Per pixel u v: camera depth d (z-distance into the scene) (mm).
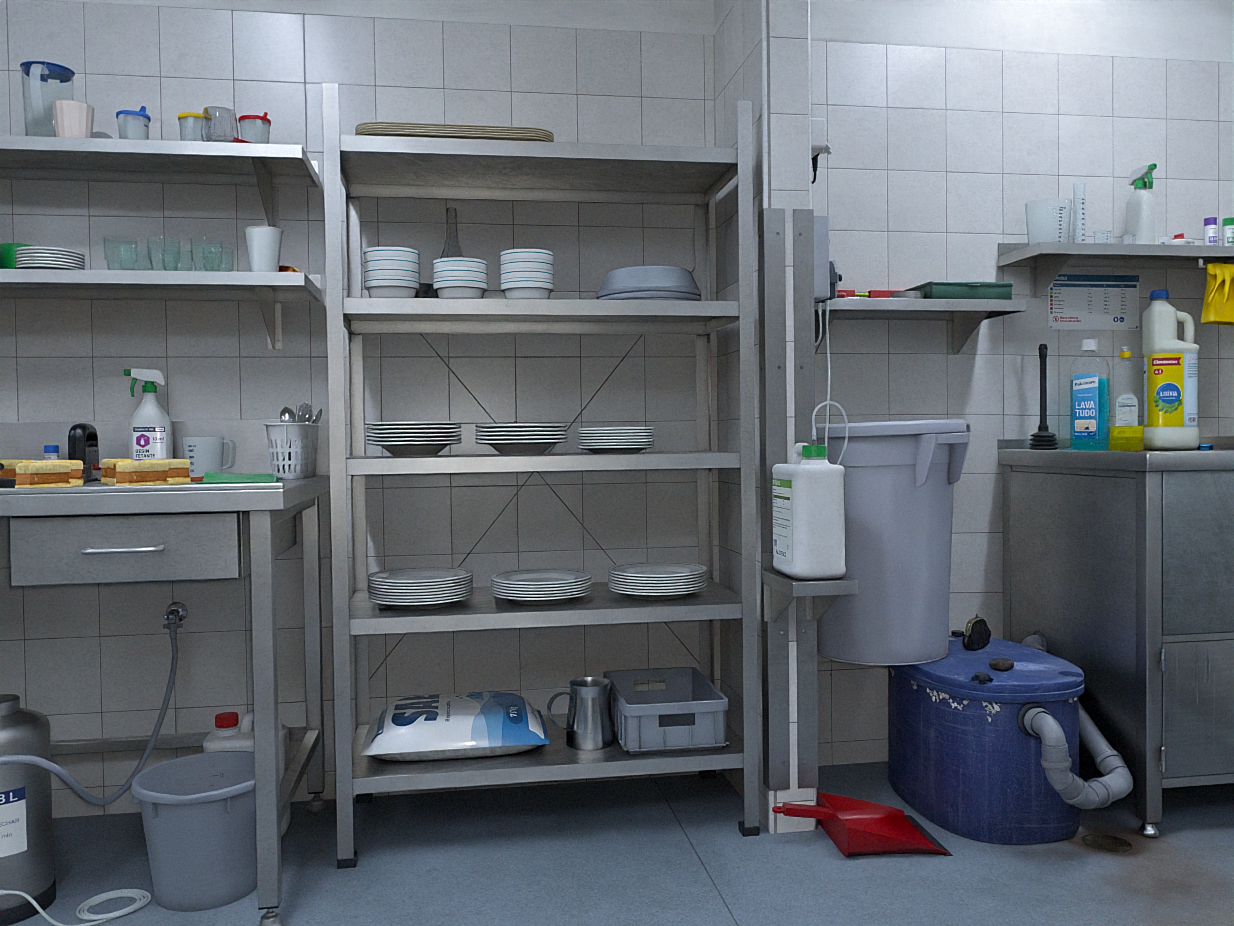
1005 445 2901
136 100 2510
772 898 2030
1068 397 2935
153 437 2431
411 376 2633
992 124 2878
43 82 2475
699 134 2742
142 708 2544
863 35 2810
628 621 2293
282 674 2597
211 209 2544
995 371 2896
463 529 2663
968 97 2865
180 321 2538
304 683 2606
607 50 2696
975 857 2213
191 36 2528
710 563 2755
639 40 2710
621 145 2266
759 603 2415
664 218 2731
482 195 2637
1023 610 2796
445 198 2616
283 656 2596
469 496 2664
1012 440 2904
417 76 2619
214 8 2534
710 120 2746
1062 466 2587
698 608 2319
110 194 2505
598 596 2467
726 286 2663
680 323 2729
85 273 2238
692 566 2522
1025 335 2909
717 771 2790
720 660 2782
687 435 2755
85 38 2488
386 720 2343
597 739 2379
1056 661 2450
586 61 2688
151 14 2511
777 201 2326
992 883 2084
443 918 1963
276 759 1919
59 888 2118
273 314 2553
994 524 2907
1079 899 2008
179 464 2138
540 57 2668
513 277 2310
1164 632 2297
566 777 2278
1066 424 2936
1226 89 2996
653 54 2717
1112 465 2388
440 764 2291
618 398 2722
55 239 2487
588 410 2710
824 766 2831
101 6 2492
